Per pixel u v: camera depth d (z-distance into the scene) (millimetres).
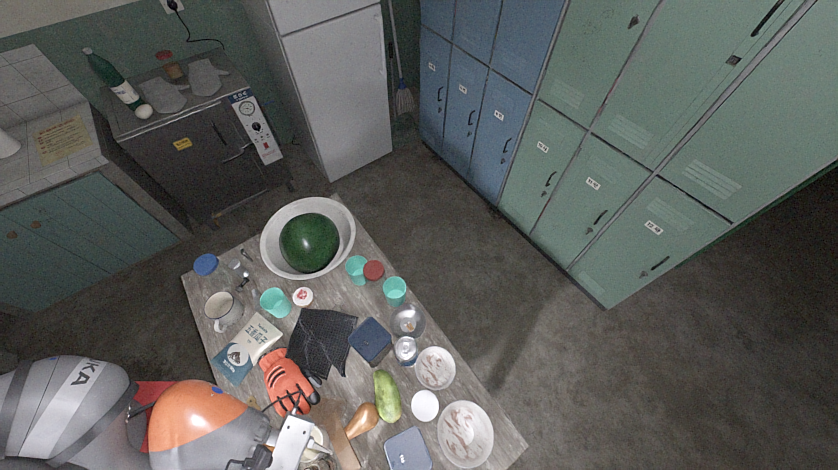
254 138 1875
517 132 1633
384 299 1132
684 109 1000
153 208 1854
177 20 1727
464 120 1944
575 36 1162
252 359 1007
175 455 540
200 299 1150
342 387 982
